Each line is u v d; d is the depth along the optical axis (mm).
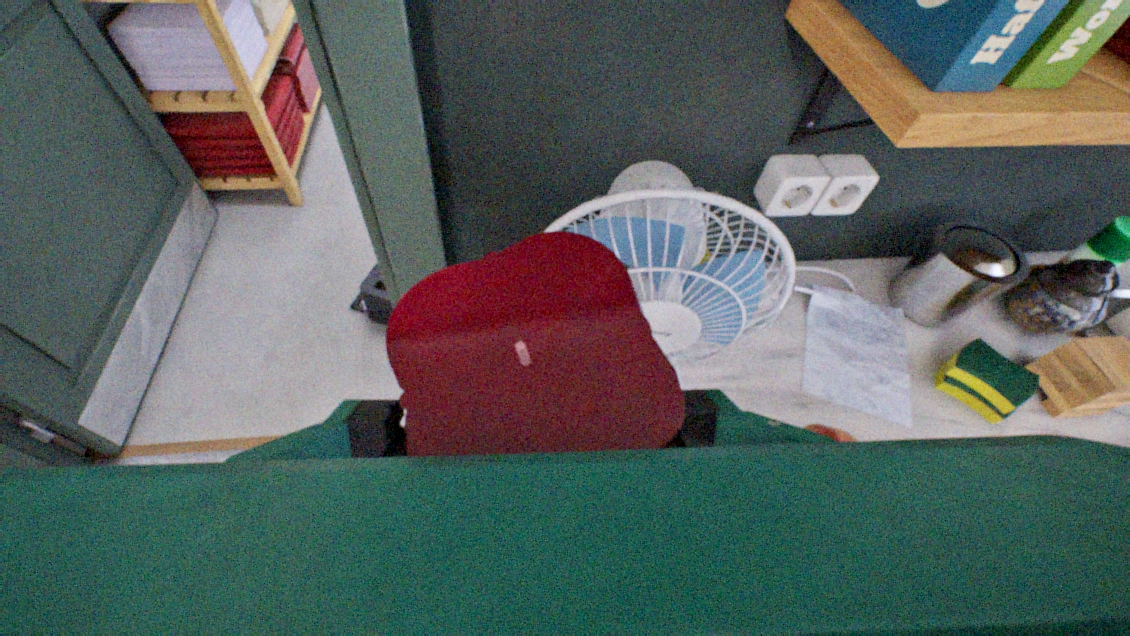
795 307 758
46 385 1181
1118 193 759
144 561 57
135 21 1551
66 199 1268
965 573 53
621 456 79
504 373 117
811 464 74
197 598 51
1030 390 628
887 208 735
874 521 61
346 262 1876
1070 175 715
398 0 386
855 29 413
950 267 666
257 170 1937
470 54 488
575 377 116
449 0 446
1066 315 695
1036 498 65
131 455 1407
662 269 367
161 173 1640
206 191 2066
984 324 758
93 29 1381
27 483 73
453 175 608
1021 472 71
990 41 328
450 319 123
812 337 725
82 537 61
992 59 339
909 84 362
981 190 723
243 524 63
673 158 620
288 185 1949
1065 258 784
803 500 66
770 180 635
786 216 728
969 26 326
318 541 60
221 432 1461
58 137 1254
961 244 673
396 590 52
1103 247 731
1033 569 53
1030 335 751
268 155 1829
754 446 82
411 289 127
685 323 409
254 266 1841
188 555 58
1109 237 722
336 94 457
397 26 401
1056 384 659
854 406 660
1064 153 678
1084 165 701
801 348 713
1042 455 75
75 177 1299
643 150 606
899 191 707
